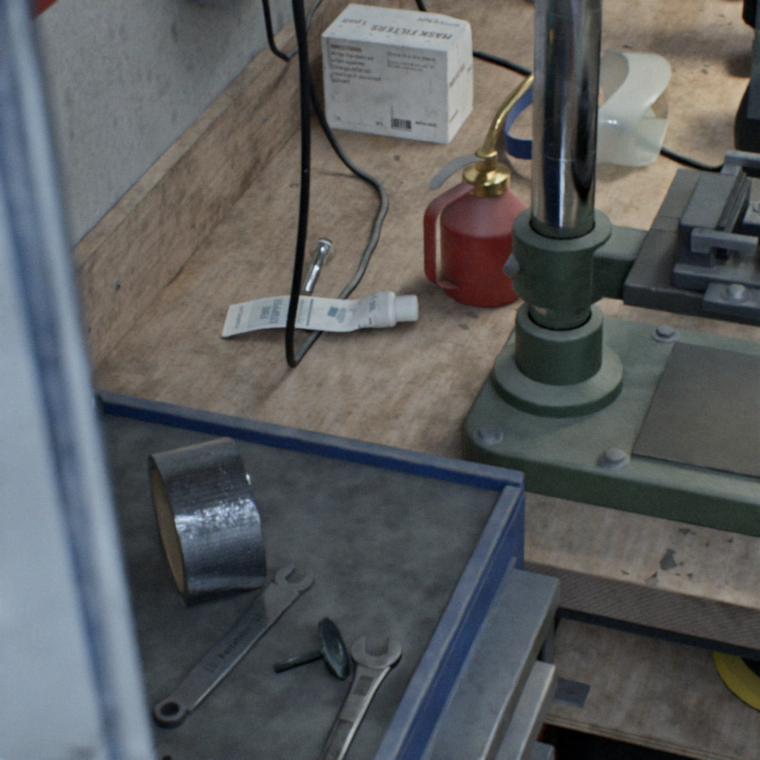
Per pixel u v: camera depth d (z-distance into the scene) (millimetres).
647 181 1684
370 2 1930
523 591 1159
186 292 1553
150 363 1466
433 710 1046
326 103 1779
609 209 1644
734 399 1335
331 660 1020
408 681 1037
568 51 1185
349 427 1385
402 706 1009
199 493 1043
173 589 1108
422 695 1017
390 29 1743
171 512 1044
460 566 1117
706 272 1179
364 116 1772
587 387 1332
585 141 1228
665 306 1196
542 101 1215
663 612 1235
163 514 1118
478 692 1087
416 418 1392
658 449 1289
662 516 1279
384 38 1727
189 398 1424
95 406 242
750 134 1474
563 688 1455
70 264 228
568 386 1331
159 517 1117
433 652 1044
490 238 1475
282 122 1751
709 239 1144
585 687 1455
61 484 242
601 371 1346
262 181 1710
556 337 1309
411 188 1689
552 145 1229
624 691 1454
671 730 1417
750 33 1943
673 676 1466
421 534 1143
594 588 1245
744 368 1367
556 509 1296
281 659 1055
